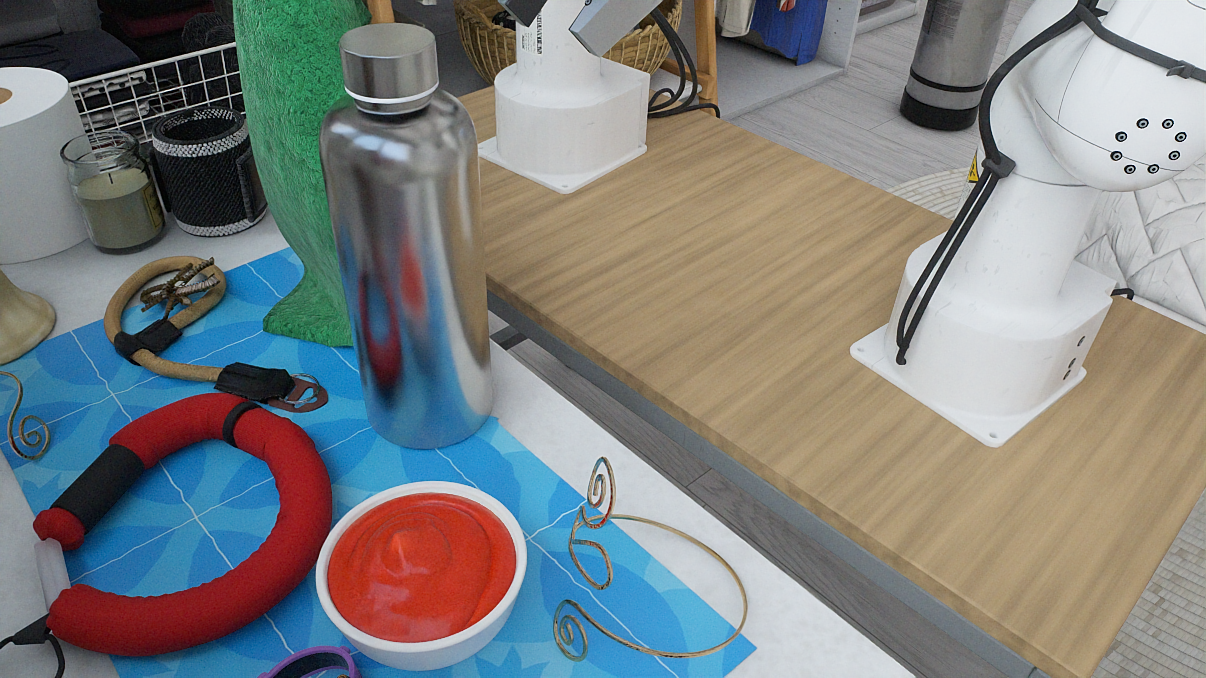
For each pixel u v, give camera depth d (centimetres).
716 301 70.5
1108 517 54.5
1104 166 41.5
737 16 190.5
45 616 38.1
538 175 84.3
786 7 194.3
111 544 43.0
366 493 46.3
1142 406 62.7
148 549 42.9
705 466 122.9
